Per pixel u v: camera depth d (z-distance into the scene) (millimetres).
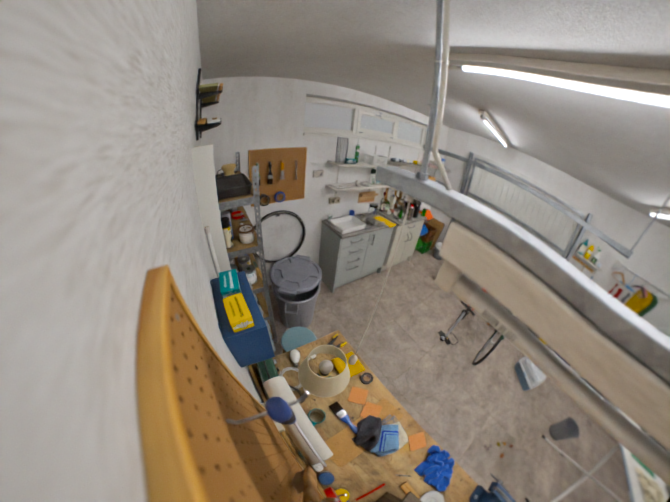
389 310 2508
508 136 1453
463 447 869
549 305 85
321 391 660
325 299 2613
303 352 1070
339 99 1817
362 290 2803
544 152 1129
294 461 344
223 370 249
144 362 73
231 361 493
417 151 2793
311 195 2266
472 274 159
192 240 484
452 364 1757
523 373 1267
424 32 381
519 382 1278
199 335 202
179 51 208
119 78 59
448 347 1971
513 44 210
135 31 51
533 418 805
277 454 233
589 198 989
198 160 705
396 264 3367
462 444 900
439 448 495
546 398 920
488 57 341
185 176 483
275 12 351
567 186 1283
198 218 735
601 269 903
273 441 288
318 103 1877
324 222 2478
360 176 2485
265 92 1394
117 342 61
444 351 1928
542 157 1366
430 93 1225
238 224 1503
